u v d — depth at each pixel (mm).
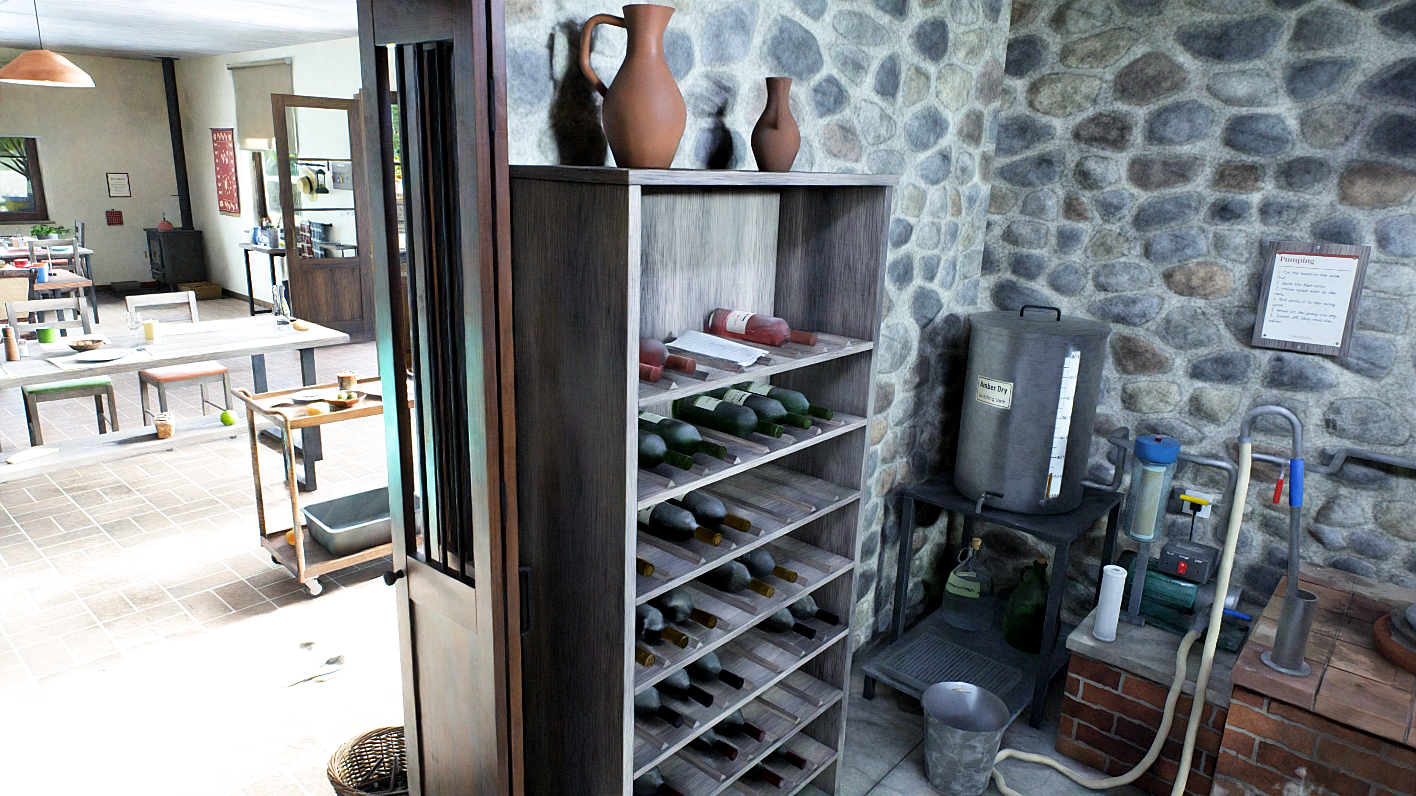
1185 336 2980
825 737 2571
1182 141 2887
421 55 1477
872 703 3052
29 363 4249
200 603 3568
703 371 1850
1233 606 2669
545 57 1727
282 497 4675
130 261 11061
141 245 11117
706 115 2103
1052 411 2838
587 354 1646
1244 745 2251
